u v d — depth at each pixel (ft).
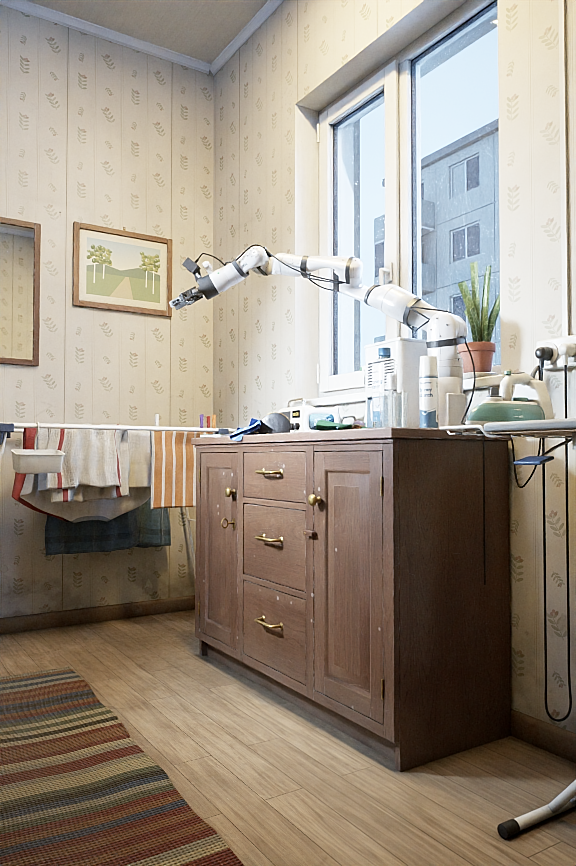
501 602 6.223
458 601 5.928
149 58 11.285
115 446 9.139
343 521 6.131
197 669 8.187
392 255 8.316
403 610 5.586
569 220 5.873
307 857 4.348
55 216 10.397
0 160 9.992
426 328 6.675
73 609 10.387
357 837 4.577
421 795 5.145
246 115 10.877
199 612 8.633
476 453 6.096
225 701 7.118
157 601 11.081
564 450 5.877
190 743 6.075
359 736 6.107
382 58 8.543
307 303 9.682
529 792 5.192
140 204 11.136
